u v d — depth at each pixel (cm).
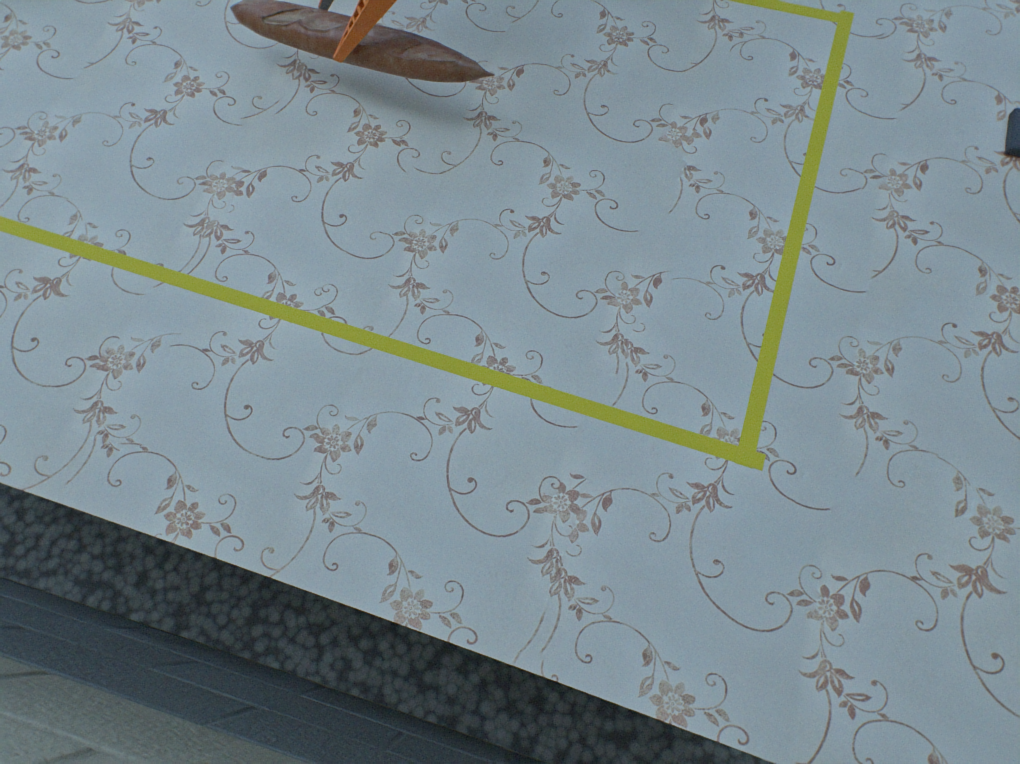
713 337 68.2
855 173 75.0
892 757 54.6
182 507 63.0
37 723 65.9
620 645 57.9
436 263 71.9
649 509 62.0
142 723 75.7
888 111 78.0
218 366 68.1
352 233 73.5
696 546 60.7
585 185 75.2
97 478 64.1
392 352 68.2
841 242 71.9
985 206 73.1
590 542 61.0
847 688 56.4
